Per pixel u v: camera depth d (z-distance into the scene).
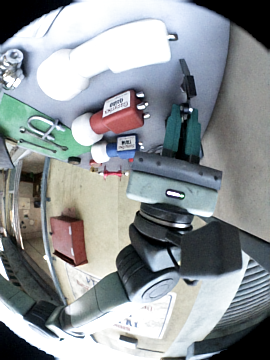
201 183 0.094
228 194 0.149
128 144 0.251
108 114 0.132
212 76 0.079
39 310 0.077
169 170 0.102
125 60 0.051
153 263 0.085
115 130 0.158
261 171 0.065
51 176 0.931
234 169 0.126
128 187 0.110
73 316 0.077
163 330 0.354
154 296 0.086
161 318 0.403
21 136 0.186
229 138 0.126
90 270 0.651
